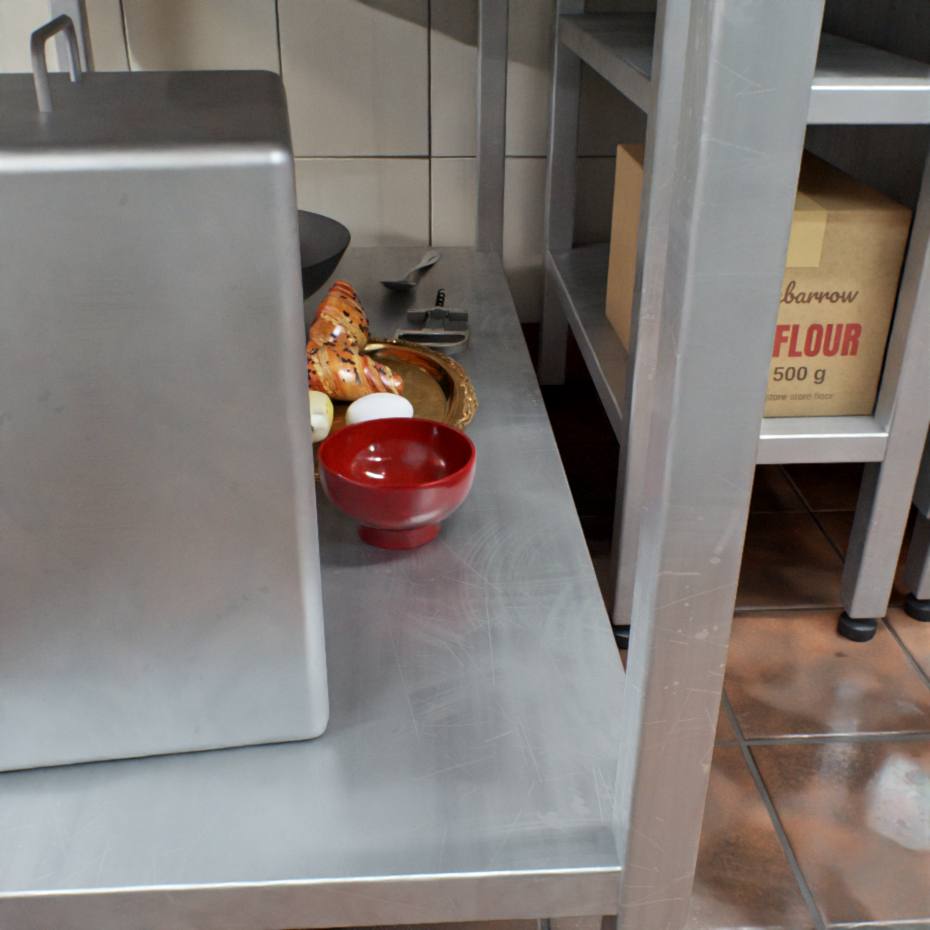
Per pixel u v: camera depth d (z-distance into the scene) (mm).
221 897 547
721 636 484
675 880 554
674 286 424
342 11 1452
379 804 594
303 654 602
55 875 549
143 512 546
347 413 981
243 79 632
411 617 749
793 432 1016
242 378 522
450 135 1535
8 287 484
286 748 632
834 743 992
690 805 531
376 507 778
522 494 905
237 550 565
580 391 1699
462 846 568
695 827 538
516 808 592
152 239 485
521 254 1622
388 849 566
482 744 637
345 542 835
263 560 570
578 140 1549
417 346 1161
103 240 481
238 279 499
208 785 605
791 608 1186
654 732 507
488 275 1432
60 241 479
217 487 546
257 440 538
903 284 977
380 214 1581
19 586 553
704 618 479
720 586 471
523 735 644
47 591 557
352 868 555
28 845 566
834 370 1024
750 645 1120
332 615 750
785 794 935
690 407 430
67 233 477
